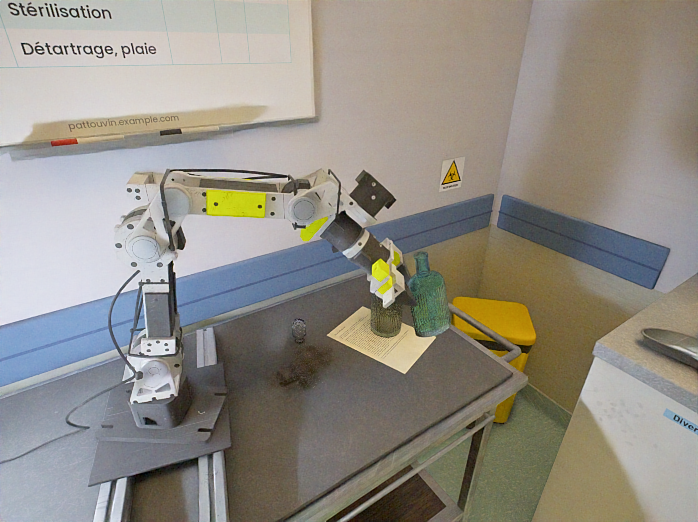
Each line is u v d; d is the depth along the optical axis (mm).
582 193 1434
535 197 1590
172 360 691
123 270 991
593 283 1486
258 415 836
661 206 1245
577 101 1368
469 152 1531
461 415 850
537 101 1482
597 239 1411
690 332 930
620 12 1202
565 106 1404
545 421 1802
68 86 783
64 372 1009
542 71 1439
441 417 836
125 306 1007
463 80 1368
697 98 1108
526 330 1567
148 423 749
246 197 588
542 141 1506
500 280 1843
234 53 925
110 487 658
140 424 735
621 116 1271
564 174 1470
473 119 1471
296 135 1105
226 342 1039
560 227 1513
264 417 832
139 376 667
